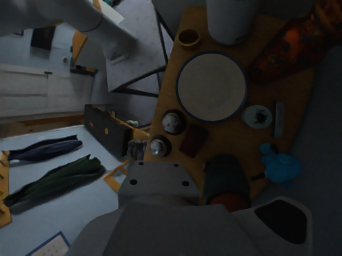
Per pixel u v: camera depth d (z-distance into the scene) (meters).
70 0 0.107
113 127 1.009
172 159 0.332
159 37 0.349
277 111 0.175
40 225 0.214
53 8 0.099
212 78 0.247
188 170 0.312
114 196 0.651
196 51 0.259
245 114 0.207
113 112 1.526
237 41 0.187
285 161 0.117
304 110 0.151
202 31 0.241
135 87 1.497
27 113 0.952
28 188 0.276
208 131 0.274
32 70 0.862
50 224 0.253
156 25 0.347
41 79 1.050
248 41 0.195
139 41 0.390
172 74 0.298
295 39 0.057
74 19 0.162
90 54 0.983
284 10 0.124
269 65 0.120
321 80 0.111
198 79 0.263
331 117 0.083
